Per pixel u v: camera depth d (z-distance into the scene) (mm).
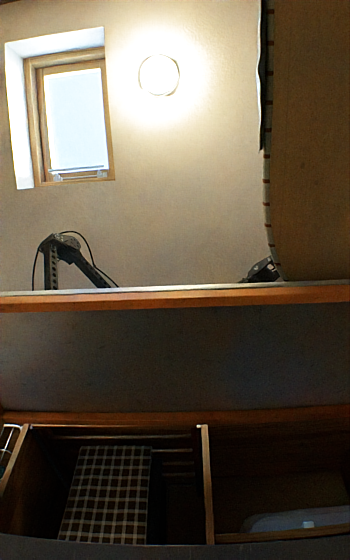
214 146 1688
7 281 1867
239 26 1575
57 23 1605
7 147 1732
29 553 362
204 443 915
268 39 541
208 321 748
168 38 1601
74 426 982
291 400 890
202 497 1220
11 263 1846
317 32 527
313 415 881
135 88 1653
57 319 752
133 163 1721
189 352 799
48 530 1027
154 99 1659
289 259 760
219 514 1190
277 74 565
